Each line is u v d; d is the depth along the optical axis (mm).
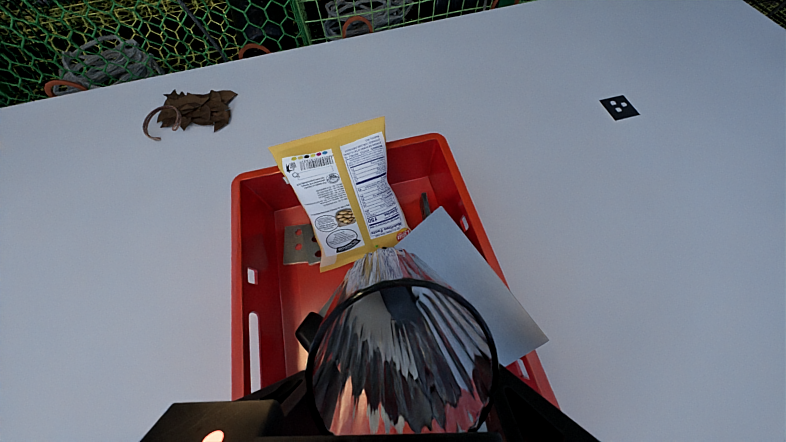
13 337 288
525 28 500
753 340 279
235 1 557
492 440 55
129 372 273
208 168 376
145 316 296
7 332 290
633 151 381
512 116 410
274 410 67
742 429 249
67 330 290
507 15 517
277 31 562
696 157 376
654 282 305
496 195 354
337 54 474
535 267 314
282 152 255
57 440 251
